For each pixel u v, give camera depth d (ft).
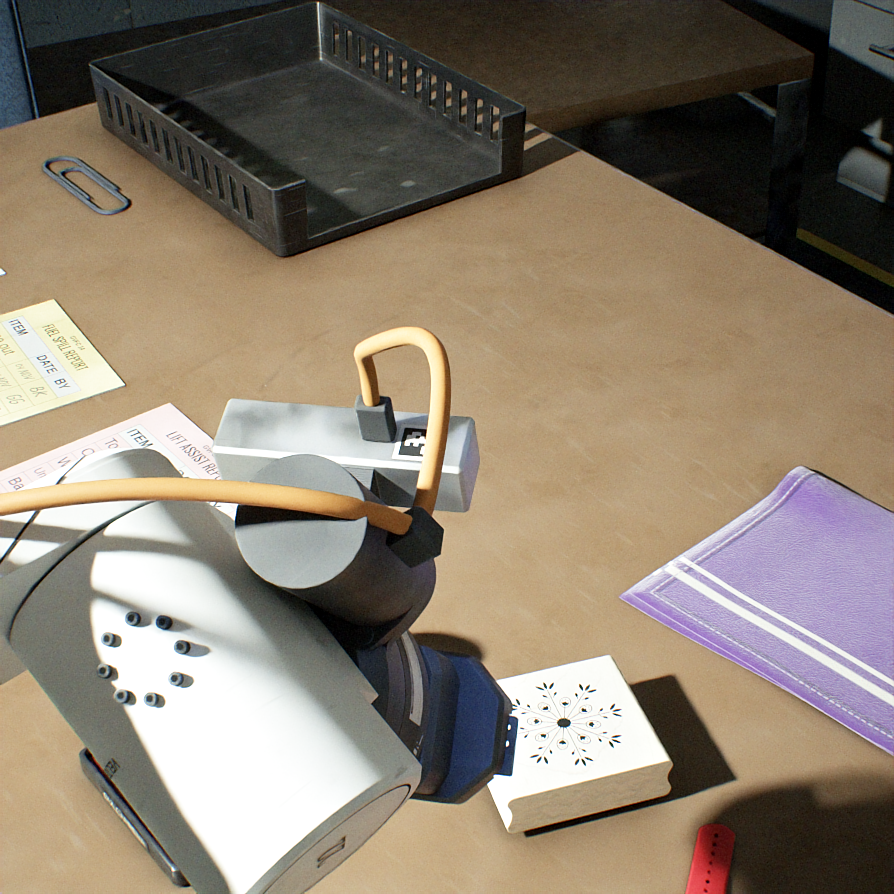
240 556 1.430
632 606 3.166
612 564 3.272
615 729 2.752
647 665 3.029
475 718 1.960
